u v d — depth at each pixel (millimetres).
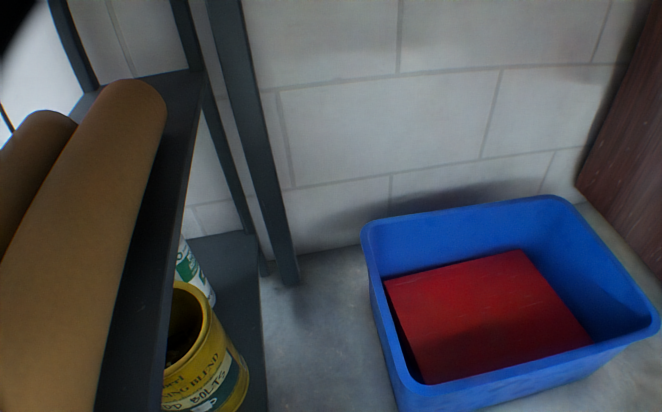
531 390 585
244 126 499
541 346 594
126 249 217
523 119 707
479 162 765
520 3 532
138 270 231
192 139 352
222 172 632
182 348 439
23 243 161
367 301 757
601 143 720
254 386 497
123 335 198
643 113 604
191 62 449
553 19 562
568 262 676
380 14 503
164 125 329
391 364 578
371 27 514
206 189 649
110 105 266
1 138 469
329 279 797
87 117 255
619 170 688
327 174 692
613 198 717
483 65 601
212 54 487
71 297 157
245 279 624
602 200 749
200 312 463
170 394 363
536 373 499
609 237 879
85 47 429
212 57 490
